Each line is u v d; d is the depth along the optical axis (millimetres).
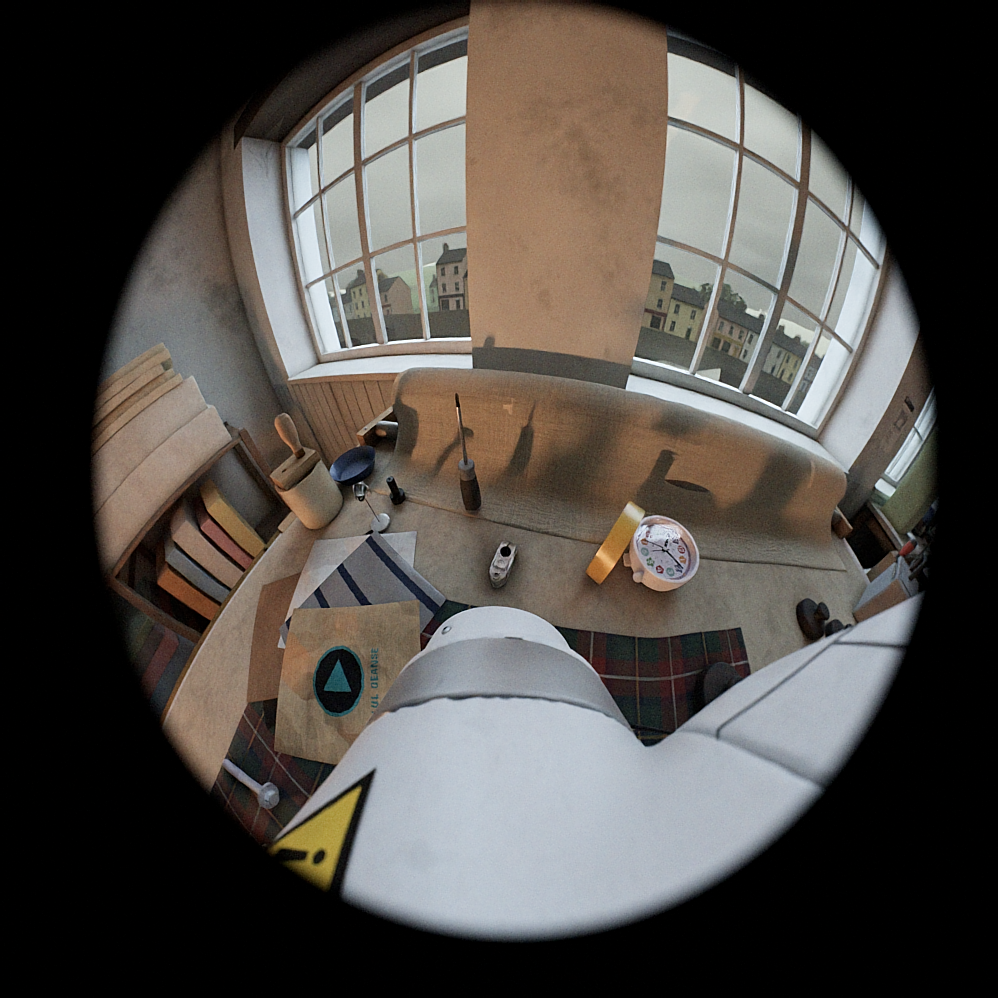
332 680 150
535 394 379
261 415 1019
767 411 654
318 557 265
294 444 260
